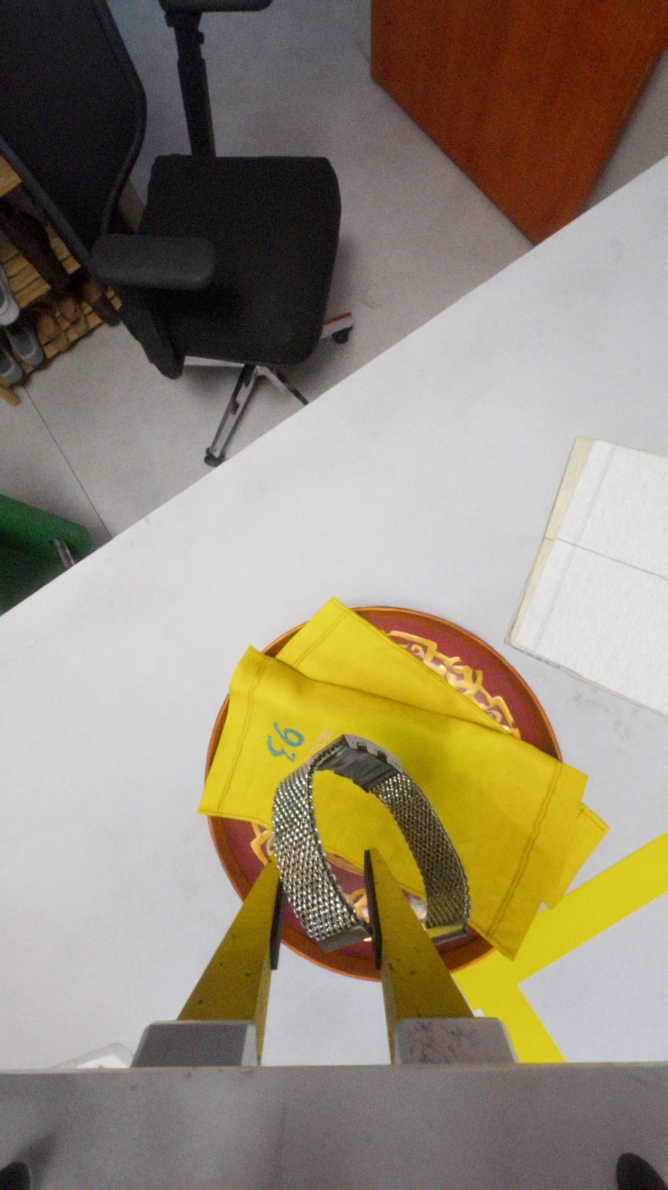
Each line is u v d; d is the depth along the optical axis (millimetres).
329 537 389
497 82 1087
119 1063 347
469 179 1340
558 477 372
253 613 388
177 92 1503
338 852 284
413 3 1147
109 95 749
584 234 395
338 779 284
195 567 399
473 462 382
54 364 1430
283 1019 347
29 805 391
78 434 1389
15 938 378
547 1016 326
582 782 238
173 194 838
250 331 819
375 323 1319
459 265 1310
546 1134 54
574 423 376
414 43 1214
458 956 254
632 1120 55
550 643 349
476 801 271
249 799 289
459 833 270
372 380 401
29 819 389
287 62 1466
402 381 398
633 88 870
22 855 386
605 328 383
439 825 159
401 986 90
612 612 347
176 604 397
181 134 1480
